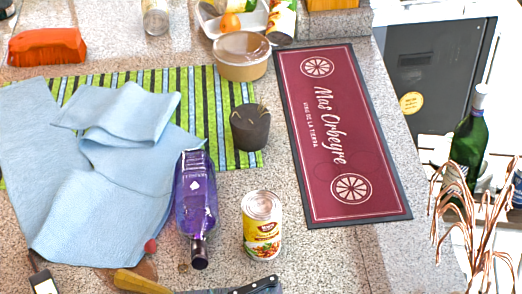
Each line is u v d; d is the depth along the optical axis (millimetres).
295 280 1169
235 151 1411
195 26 1779
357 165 1359
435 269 1169
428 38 2015
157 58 1682
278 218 1150
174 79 1607
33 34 1662
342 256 1201
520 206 1622
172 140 1443
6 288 1194
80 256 1232
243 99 1536
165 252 1231
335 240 1228
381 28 1981
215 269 1197
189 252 1228
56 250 1241
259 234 1156
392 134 1427
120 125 1472
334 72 1589
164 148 1426
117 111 1486
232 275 1185
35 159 1425
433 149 1823
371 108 1487
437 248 1112
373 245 1215
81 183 1320
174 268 1204
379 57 1630
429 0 1946
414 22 1971
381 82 1558
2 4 1861
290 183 1340
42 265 1226
